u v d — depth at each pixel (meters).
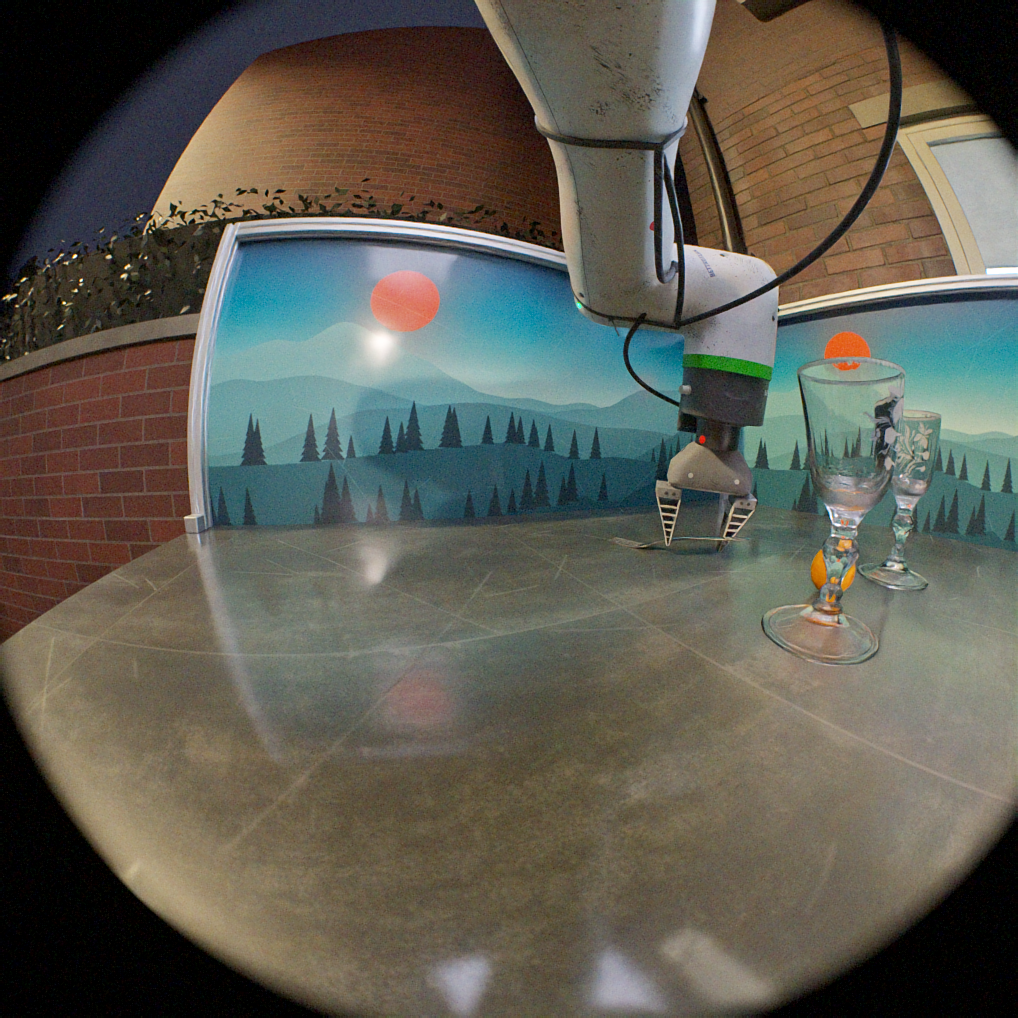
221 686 0.111
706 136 0.877
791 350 0.715
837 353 0.595
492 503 0.642
